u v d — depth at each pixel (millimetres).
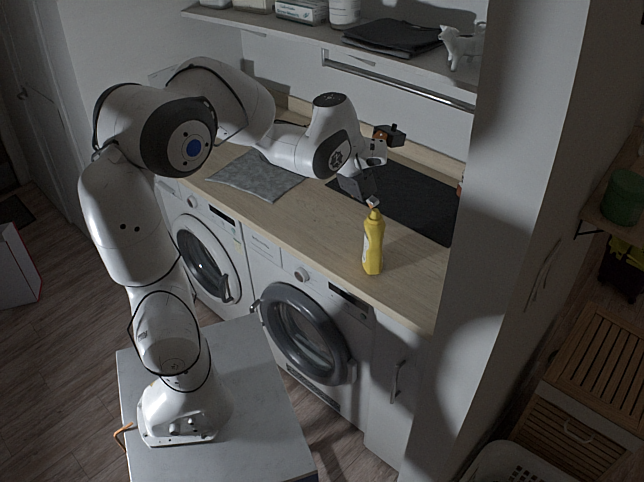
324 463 1825
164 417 930
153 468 920
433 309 1222
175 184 1912
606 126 800
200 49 1965
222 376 1095
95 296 2539
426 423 1108
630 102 978
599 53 537
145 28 1724
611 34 556
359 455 1846
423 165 1733
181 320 740
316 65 1868
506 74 542
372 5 1528
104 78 1699
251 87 702
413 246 1405
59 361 2204
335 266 1352
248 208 1567
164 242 695
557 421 1439
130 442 964
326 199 1590
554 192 641
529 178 596
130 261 661
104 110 623
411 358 1284
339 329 1599
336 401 1923
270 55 2024
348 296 1424
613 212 899
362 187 1080
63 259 2778
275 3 1569
